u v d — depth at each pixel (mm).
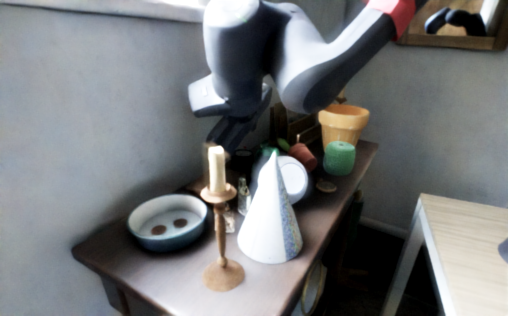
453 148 1392
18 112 346
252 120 533
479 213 717
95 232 481
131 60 460
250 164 678
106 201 485
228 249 425
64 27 366
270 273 387
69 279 461
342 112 834
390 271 1458
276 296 353
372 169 1639
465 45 1192
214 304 338
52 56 363
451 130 1366
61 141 398
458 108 1317
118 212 512
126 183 511
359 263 1499
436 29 1230
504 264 551
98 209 475
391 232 1718
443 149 1415
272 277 380
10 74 331
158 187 583
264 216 395
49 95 371
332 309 1241
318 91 367
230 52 363
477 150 1345
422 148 1462
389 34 361
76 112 406
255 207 405
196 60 587
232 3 347
